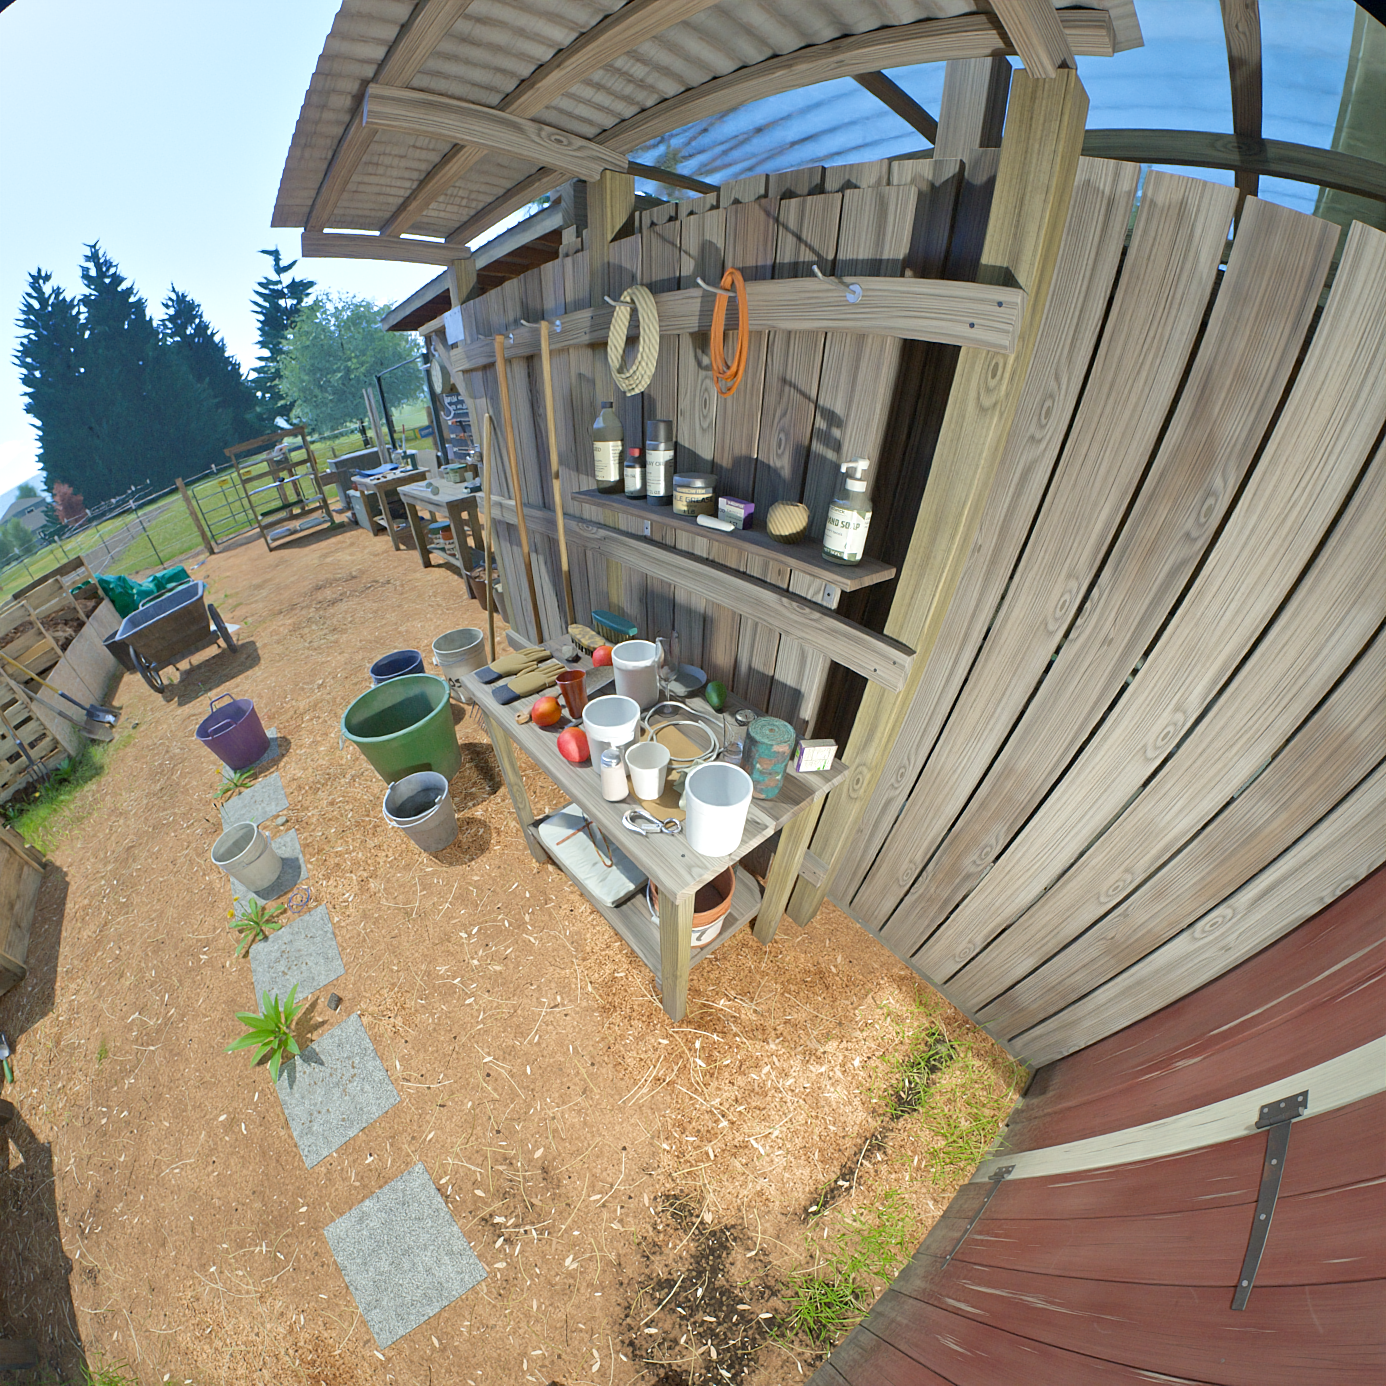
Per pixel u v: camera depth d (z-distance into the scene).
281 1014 1.454
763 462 0.875
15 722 1.893
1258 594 0.456
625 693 1.151
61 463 20.074
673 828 0.935
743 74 0.319
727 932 1.527
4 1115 0.929
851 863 1.620
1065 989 1.140
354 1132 1.238
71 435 19.634
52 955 1.452
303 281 25.866
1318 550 0.378
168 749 2.464
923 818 1.279
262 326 27.488
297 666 3.073
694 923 1.295
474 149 0.517
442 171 0.586
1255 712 0.538
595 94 0.398
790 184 0.528
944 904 1.371
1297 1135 0.354
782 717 1.281
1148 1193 0.552
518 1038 1.480
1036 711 0.881
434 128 0.375
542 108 0.433
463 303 1.198
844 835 1.340
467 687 1.263
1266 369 0.276
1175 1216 0.465
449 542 3.866
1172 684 0.638
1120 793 0.811
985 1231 0.892
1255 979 0.652
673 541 1.212
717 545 1.108
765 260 0.577
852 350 0.605
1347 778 0.440
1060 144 0.204
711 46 0.269
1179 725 0.659
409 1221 1.099
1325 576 0.360
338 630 3.442
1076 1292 0.520
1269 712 0.518
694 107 0.408
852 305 0.528
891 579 0.979
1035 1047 1.322
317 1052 1.382
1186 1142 0.554
